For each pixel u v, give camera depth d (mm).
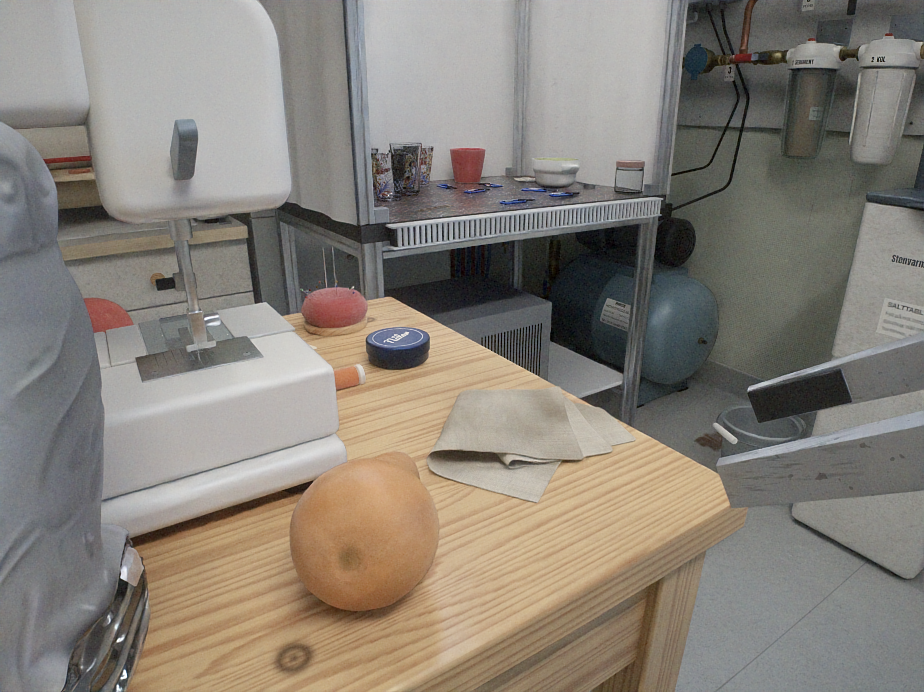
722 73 1865
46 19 225
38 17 223
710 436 1848
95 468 215
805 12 1604
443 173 1825
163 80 255
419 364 529
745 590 1236
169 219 284
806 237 1769
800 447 145
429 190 1564
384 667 237
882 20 1445
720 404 2054
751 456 153
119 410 286
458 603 270
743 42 1688
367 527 238
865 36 1489
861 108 1428
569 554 300
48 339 188
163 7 246
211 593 274
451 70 1728
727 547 1365
